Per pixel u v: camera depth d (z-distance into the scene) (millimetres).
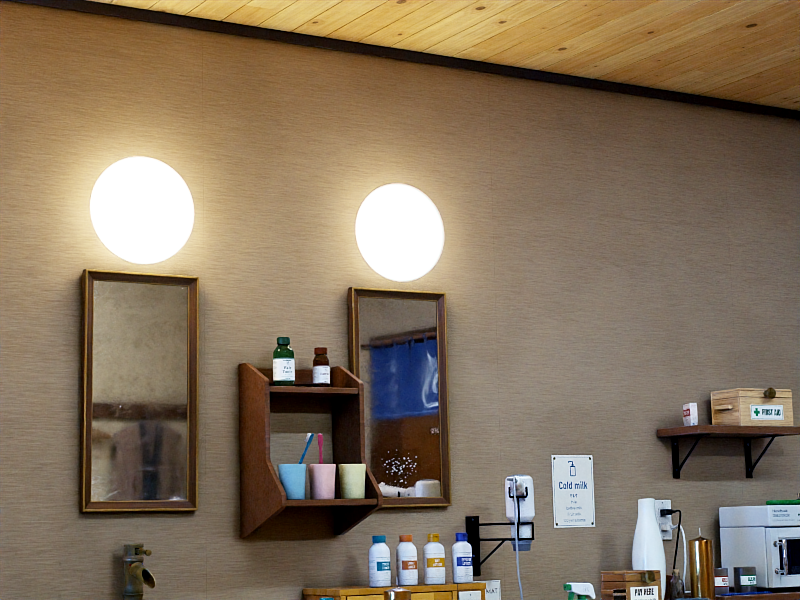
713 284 5130
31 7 4060
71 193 4050
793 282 5315
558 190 4856
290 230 4361
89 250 4055
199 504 4119
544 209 4819
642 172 5038
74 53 4104
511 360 4684
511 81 4818
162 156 4193
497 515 4587
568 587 4117
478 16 4339
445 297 4557
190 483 4096
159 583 4035
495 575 4557
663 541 4888
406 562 4202
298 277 4355
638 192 5018
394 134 4576
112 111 4137
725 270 5165
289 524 4243
